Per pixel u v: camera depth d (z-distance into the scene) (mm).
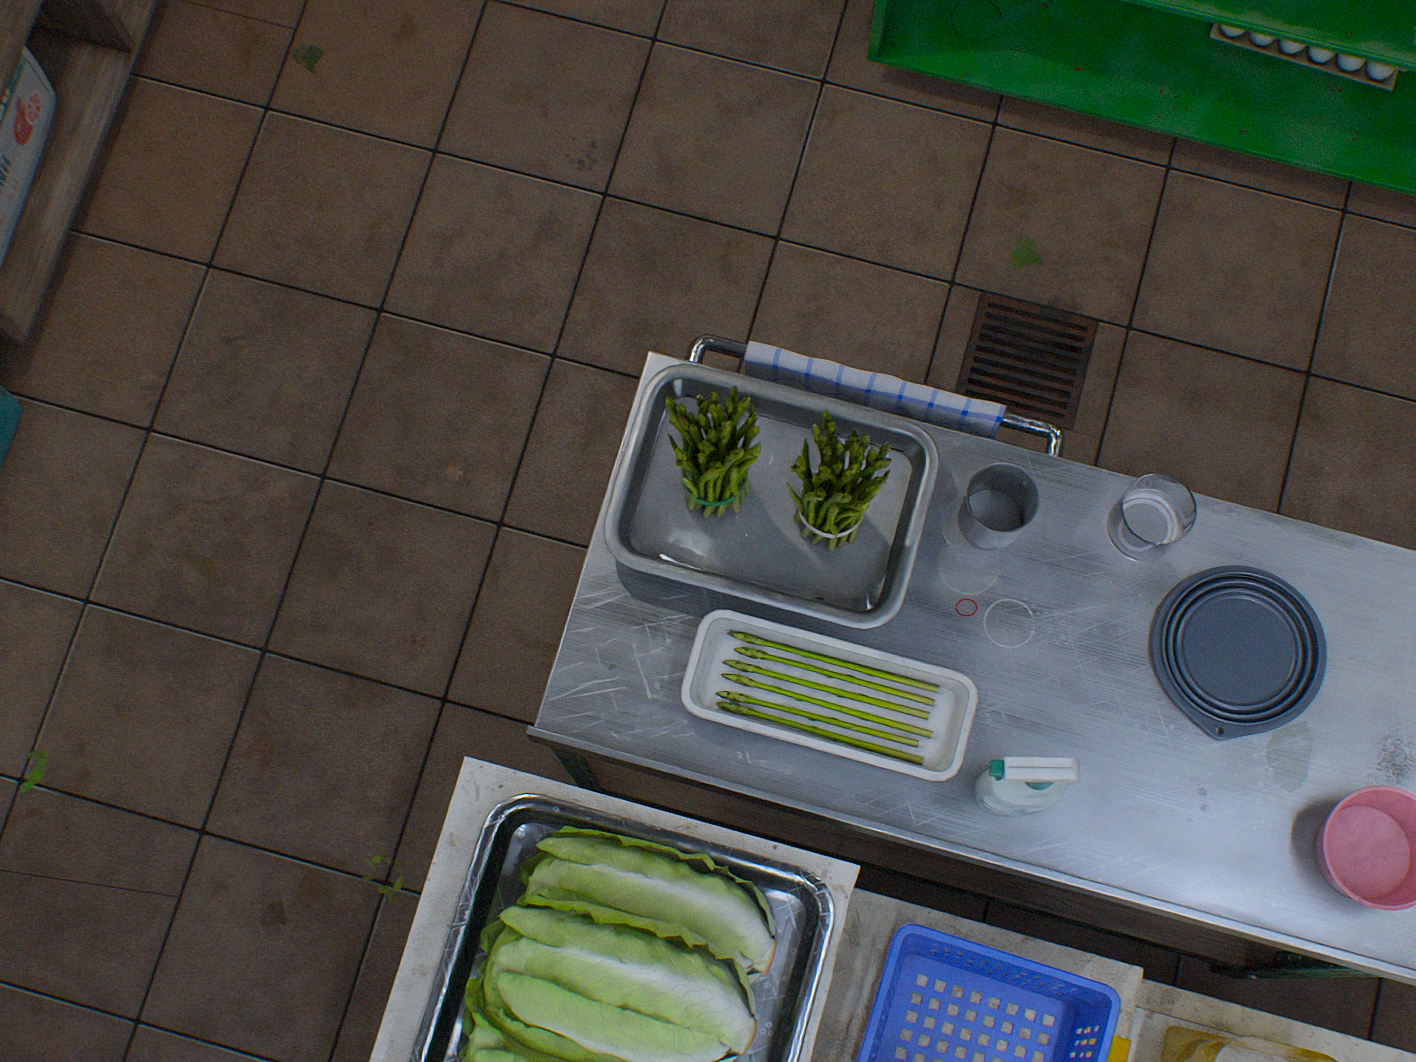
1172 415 3091
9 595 3036
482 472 3077
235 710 2989
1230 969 2885
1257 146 3094
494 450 3086
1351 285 3141
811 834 2739
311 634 3017
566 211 3182
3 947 2907
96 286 3157
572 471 3077
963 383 3106
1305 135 3098
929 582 2232
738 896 1914
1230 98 3114
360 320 3140
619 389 3109
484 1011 1768
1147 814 2167
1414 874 2126
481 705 2988
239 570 3042
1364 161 3086
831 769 2182
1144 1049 2434
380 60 3249
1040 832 2163
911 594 2229
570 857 1889
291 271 3161
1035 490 2149
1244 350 3116
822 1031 2278
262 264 3164
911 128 3213
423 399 3107
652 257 3162
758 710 2195
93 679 3003
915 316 3134
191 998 2887
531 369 3117
